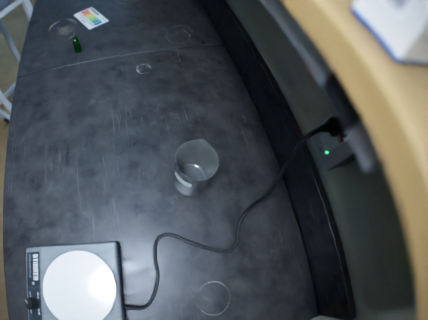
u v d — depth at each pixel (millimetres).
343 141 293
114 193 504
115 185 510
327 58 98
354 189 323
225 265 447
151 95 596
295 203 476
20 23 2152
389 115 70
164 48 662
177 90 601
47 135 559
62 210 492
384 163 78
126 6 755
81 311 374
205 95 595
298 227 469
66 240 469
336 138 307
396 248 237
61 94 605
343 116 106
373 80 74
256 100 569
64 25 724
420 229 59
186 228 475
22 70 648
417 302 55
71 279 394
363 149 100
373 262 283
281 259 446
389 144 73
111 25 711
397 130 68
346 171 338
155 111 577
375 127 79
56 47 680
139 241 468
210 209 489
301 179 444
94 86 611
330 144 322
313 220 418
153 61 642
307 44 123
